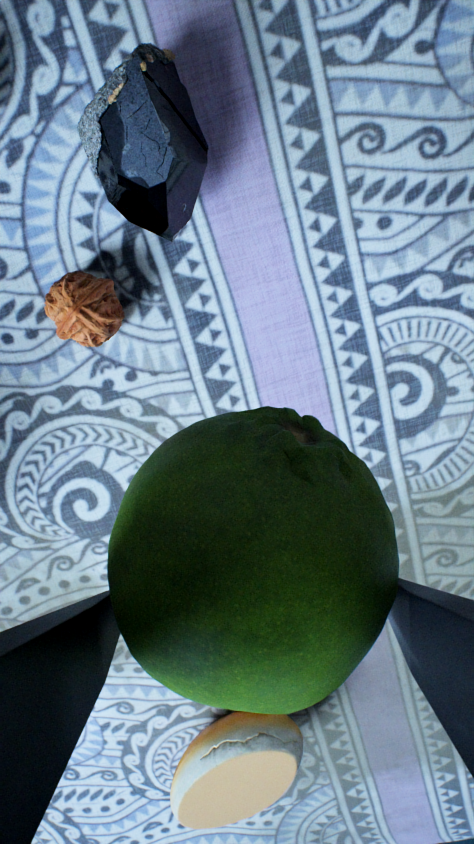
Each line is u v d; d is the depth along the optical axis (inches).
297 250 9.77
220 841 15.89
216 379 10.63
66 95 8.86
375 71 8.79
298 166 9.28
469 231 9.60
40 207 9.55
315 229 9.63
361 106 9.01
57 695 2.96
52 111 8.95
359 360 10.61
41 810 2.74
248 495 2.82
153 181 7.53
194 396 10.76
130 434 11.21
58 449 11.40
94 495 11.73
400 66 8.75
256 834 15.74
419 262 9.80
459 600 3.03
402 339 10.42
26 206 9.56
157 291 10.05
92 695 3.40
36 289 10.06
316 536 2.76
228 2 8.47
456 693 2.83
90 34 8.55
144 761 14.71
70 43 8.59
